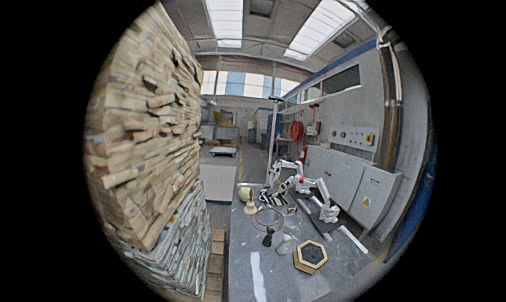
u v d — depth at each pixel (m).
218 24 5.212
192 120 0.508
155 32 0.110
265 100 11.131
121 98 0.102
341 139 1.653
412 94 0.434
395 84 0.515
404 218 0.556
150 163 0.215
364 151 1.220
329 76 1.890
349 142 1.473
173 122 0.316
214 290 0.343
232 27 5.726
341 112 1.689
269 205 0.642
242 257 0.302
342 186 1.194
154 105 0.201
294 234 0.430
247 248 0.347
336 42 5.410
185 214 0.387
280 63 10.486
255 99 10.954
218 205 1.491
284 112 4.692
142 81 0.144
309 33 5.572
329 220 0.463
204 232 0.609
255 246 0.361
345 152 1.601
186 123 0.425
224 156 4.128
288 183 0.606
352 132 1.411
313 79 2.498
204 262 0.474
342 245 0.318
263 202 0.685
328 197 0.490
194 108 0.512
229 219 1.254
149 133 0.202
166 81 0.237
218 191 1.721
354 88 1.322
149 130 0.202
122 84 0.093
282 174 2.966
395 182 0.563
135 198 0.143
